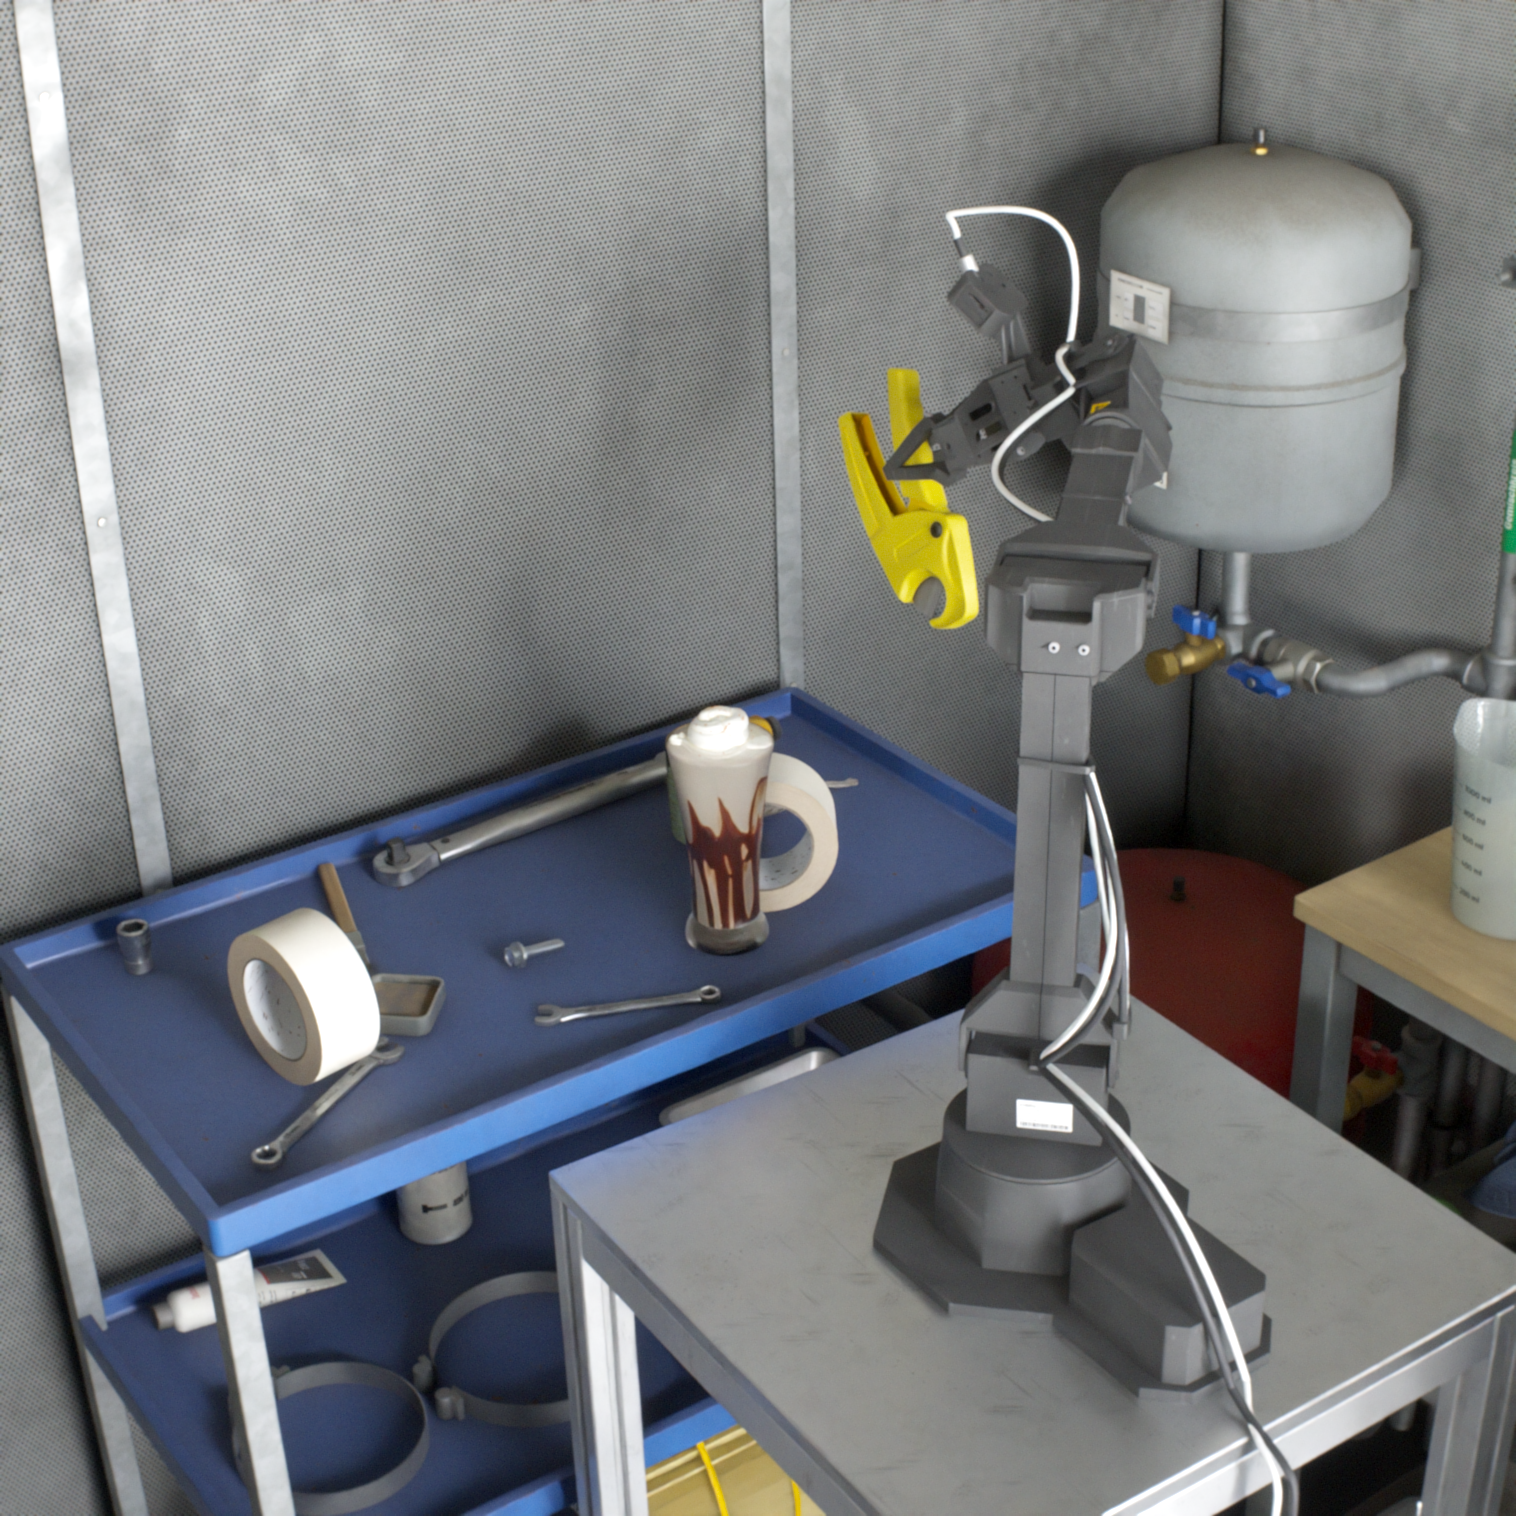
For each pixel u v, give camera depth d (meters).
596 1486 1.788
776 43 2.059
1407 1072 2.266
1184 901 2.423
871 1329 1.534
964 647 2.452
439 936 1.936
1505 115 2.100
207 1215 1.582
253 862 2.006
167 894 1.962
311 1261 2.132
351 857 2.049
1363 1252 1.584
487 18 1.898
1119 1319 1.488
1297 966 2.358
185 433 1.878
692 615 2.236
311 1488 1.883
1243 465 2.129
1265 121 2.343
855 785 2.147
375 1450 1.921
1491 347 2.191
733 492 2.212
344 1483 1.888
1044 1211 1.541
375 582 2.028
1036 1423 1.451
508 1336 2.045
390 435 1.985
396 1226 2.183
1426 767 2.410
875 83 2.138
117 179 1.770
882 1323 1.539
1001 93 2.224
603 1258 1.654
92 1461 2.181
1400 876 1.977
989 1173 1.545
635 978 1.873
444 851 2.031
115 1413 2.097
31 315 1.770
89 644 1.895
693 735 1.836
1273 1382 1.475
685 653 2.247
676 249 2.081
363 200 1.894
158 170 1.786
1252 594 2.553
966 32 2.175
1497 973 1.840
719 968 1.883
